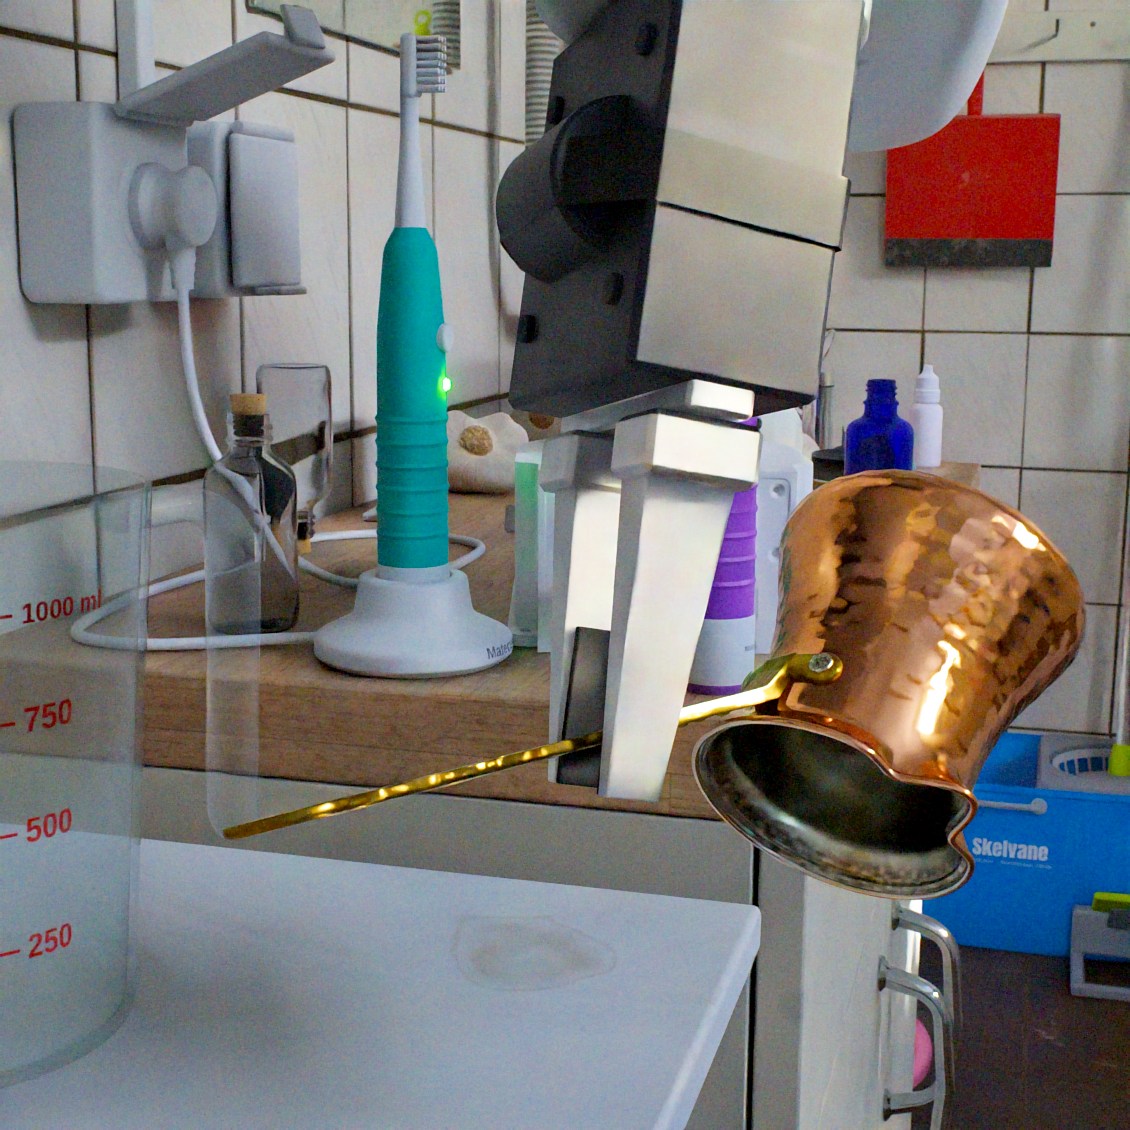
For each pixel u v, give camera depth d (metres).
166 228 0.743
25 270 0.729
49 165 0.718
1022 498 2.637
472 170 1.301
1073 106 2.521
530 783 0.632
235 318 0.931
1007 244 2.534
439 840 0.646
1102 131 2.516
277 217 0.863
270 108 0.958
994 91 2.548
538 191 0.324
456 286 1.279
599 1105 0.420
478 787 0.638
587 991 0.485
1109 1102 2.017
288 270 0.879
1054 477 2.619
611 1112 0.417
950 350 2.629
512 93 1.385
